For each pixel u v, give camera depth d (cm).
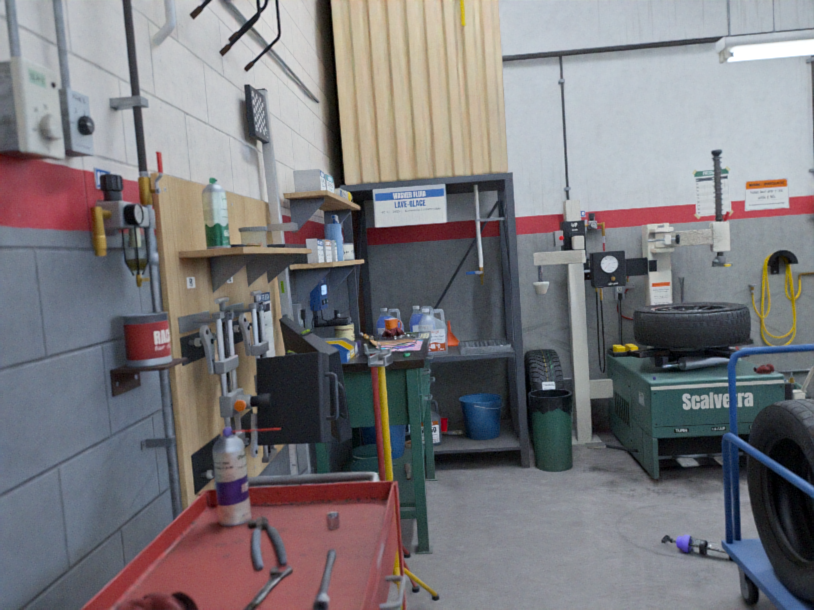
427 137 422.3
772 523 235.7
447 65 415.2
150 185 161.6
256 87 285.3
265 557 124.6
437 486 407.7
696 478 390.5
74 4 146.4
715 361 402.1
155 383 173.3
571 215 464.6
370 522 137.7
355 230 493.0
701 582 273.0
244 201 251.9
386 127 420.5
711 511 342.4
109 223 143.9
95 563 140.5
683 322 387.4
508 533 333.1
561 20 488.8
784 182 487.2
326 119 449.2
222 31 245.3
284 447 292.5
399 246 508.8
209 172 222.5
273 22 322.0
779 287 493.3
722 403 379.0
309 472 289.0
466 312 509.4
